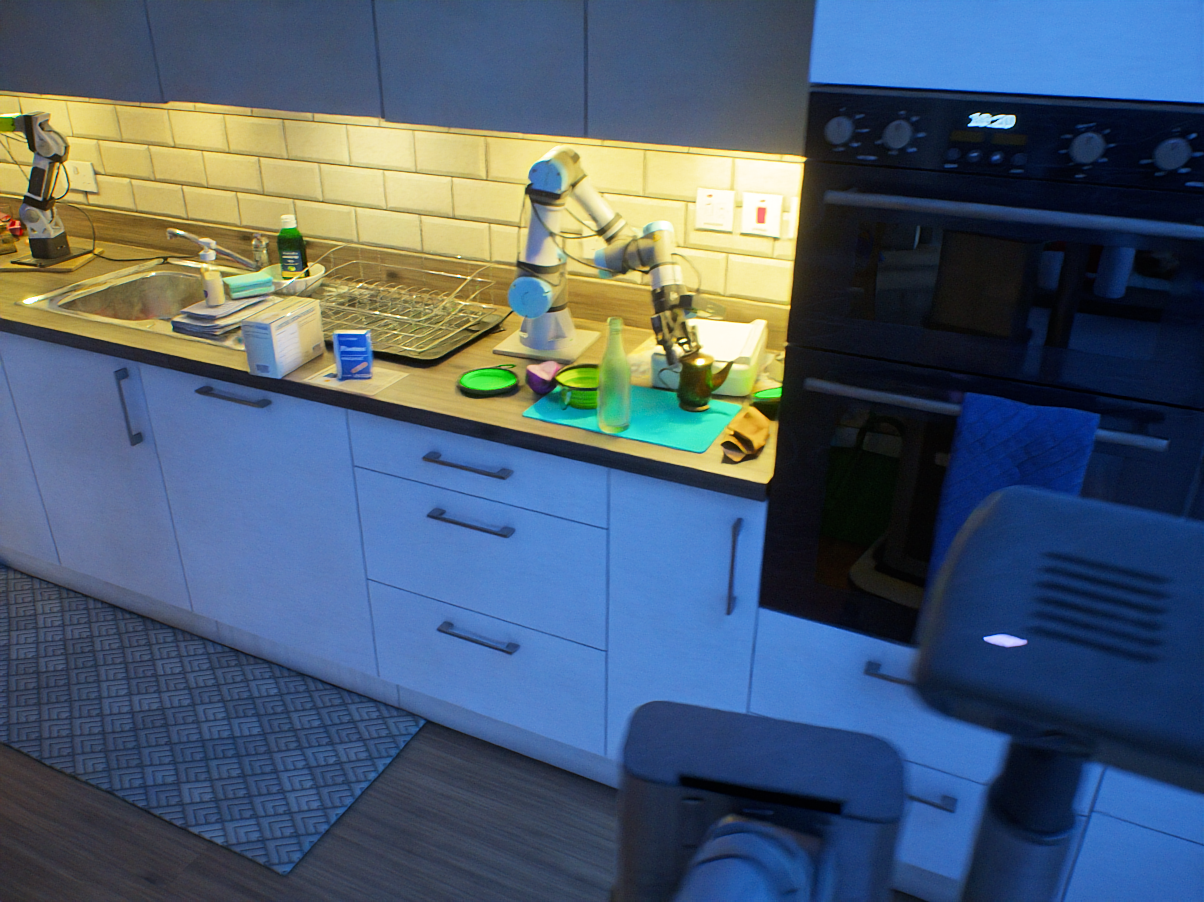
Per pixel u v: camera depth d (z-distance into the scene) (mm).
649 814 719
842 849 690
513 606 2028
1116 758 438
